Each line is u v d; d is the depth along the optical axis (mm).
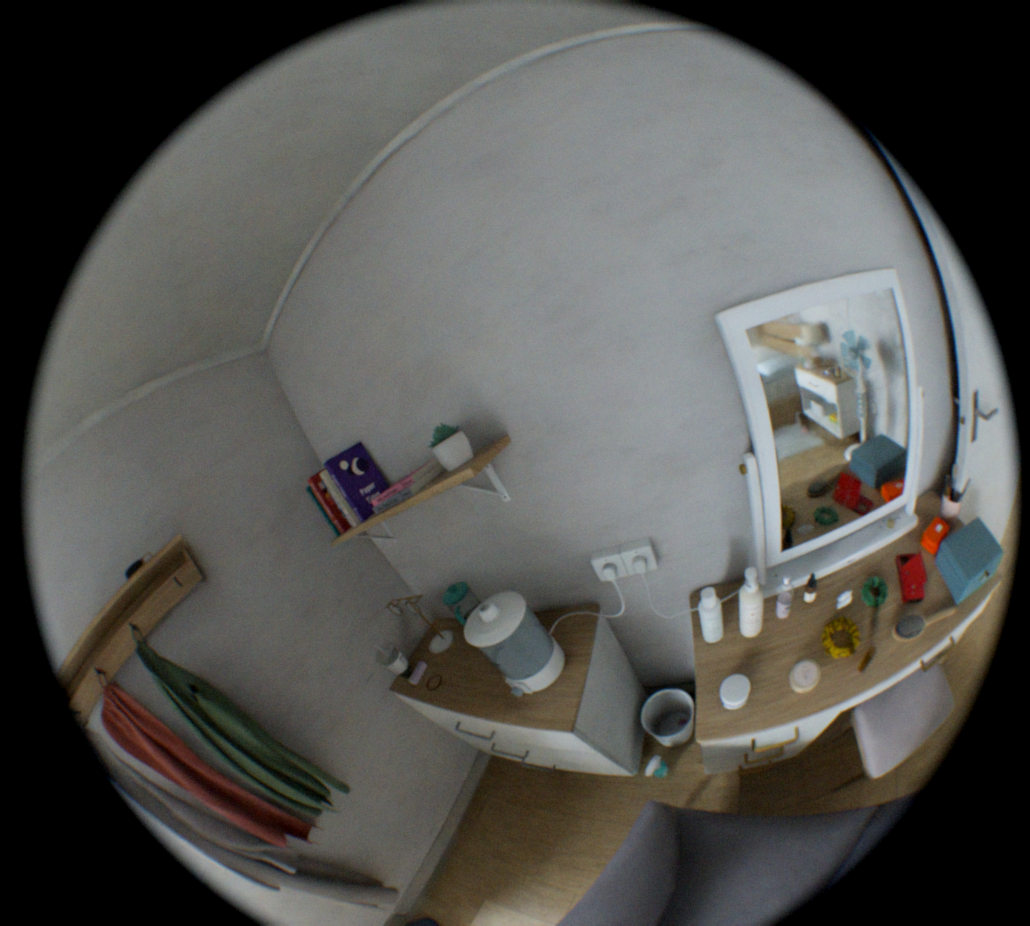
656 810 277
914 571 184
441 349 629
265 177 185
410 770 793
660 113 169
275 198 272
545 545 819
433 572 1078
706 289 386
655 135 218
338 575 945
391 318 621
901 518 288
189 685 273
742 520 580
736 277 346
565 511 741
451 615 1208
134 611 223
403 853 485
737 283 352
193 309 348
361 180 392
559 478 700
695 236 335
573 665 680
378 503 712
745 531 589
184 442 504
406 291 573
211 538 556
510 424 672
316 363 773
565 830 622
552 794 818
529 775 955
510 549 872
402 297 584
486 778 1004
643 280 424
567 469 682
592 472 664
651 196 318
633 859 193
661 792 623
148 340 243
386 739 799
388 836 511
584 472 671
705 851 190
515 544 855
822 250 207
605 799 704
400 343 651
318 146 202
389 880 326
